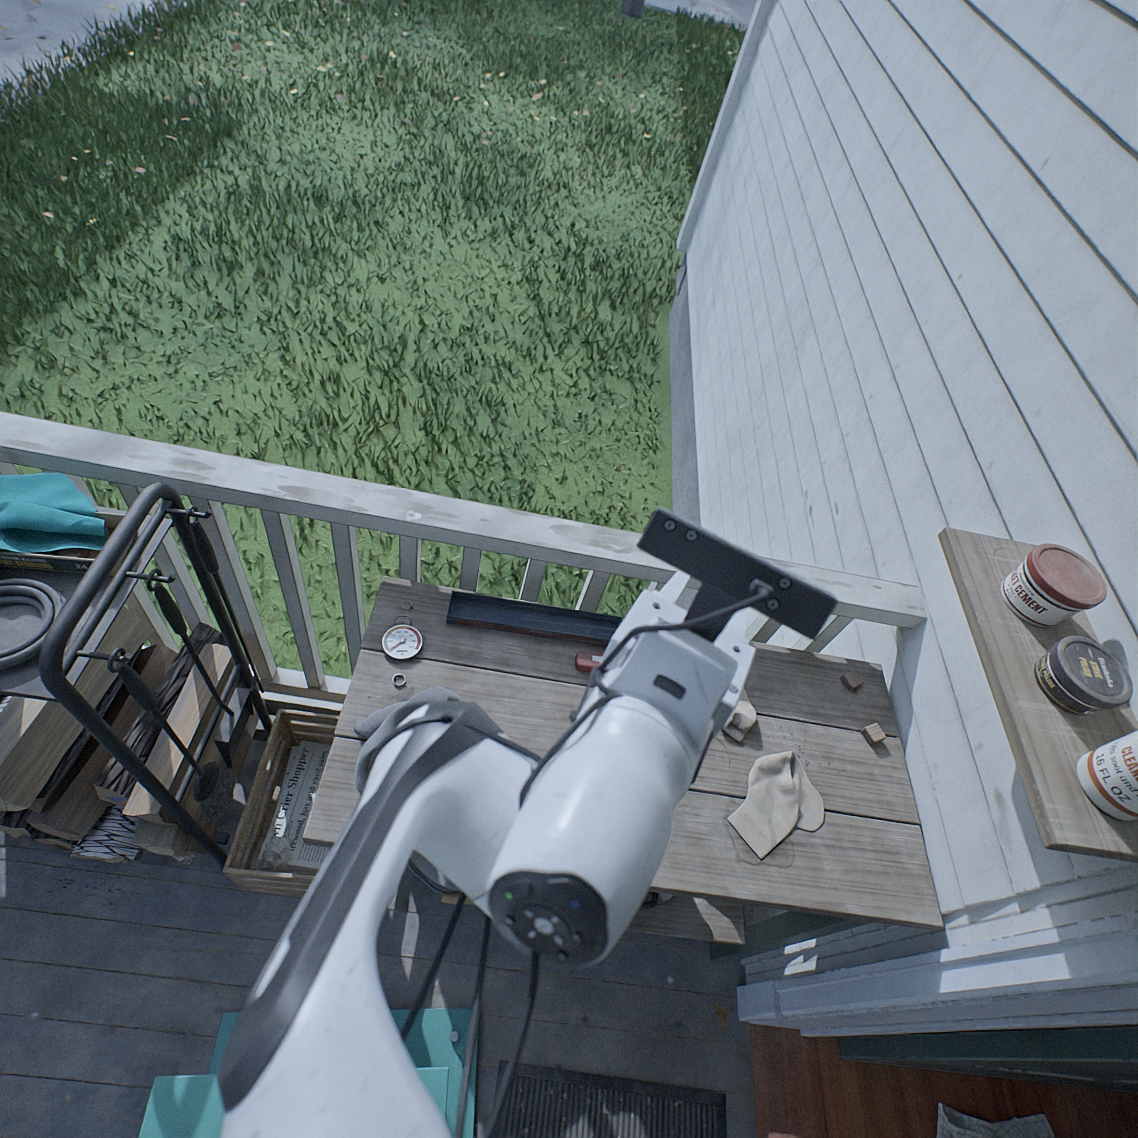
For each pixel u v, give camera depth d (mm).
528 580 1210
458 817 418
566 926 343
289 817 1561
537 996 1479
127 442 1064
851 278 1708
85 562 894
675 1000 1525
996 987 871
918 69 1562
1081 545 883
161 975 1376
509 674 1079
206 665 1364
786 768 1055
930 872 1013
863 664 1228
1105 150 967
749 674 1167
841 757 1103
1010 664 778
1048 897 840
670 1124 1383
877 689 1200
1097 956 747
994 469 1062
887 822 1049
